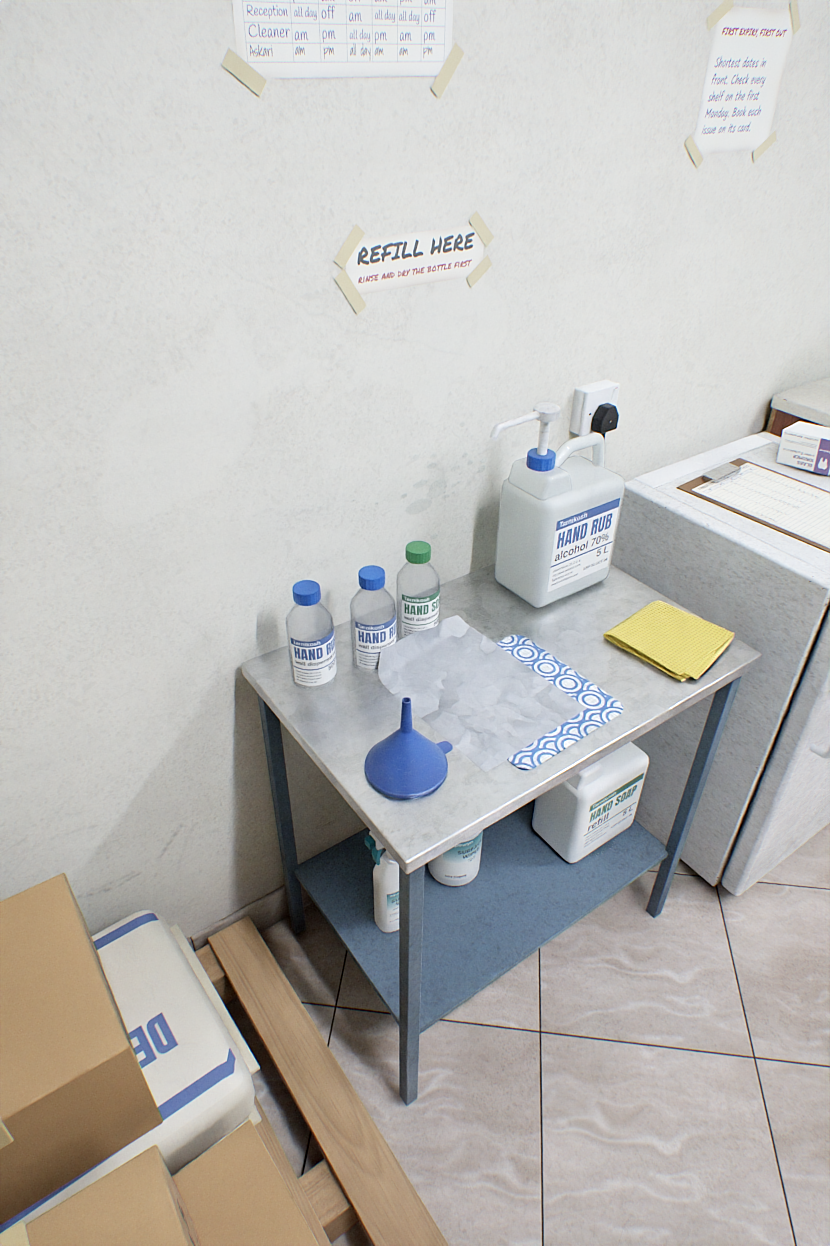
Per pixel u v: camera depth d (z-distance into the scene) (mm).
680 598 1545
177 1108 1076
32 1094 884
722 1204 1297
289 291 1028
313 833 1646
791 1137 1378
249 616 1258
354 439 1206
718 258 1489
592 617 1373
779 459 1650
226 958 1518
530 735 1134
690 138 1297
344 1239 1256
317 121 942
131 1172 763
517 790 1053
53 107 787
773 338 1728
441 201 1091
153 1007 1187
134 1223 730
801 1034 1523
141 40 802
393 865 1359
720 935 1693
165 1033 1156
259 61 873
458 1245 1251
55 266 858
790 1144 1369
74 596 1065
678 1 1153
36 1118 894
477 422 1338
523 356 1324
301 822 1603
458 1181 1322
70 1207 739
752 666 1292
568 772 1092
